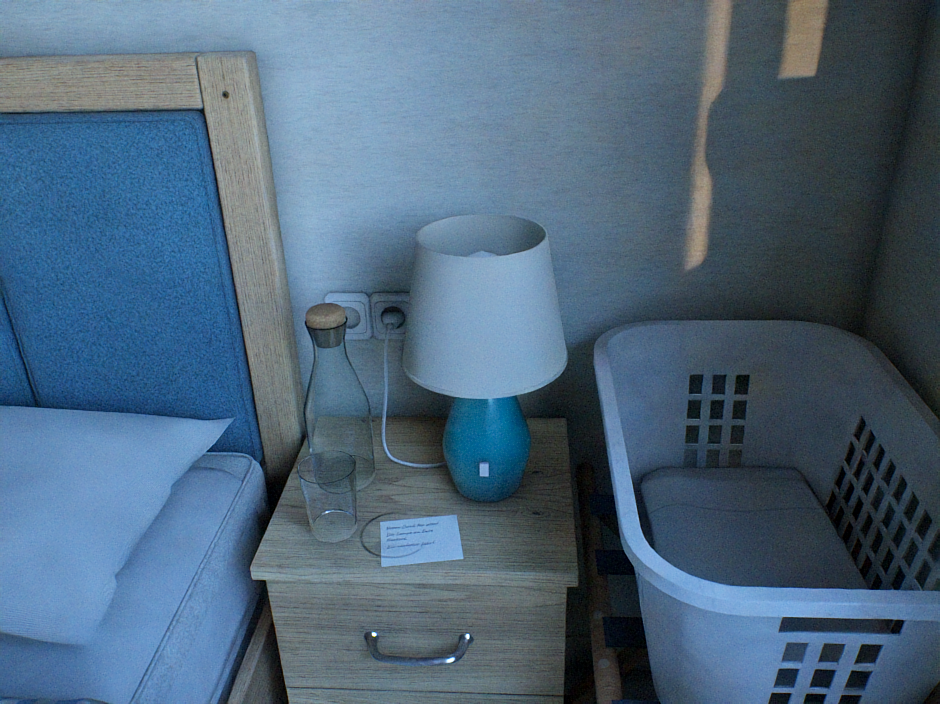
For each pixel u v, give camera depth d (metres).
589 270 1.247
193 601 1.053
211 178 1.165
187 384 1.306
